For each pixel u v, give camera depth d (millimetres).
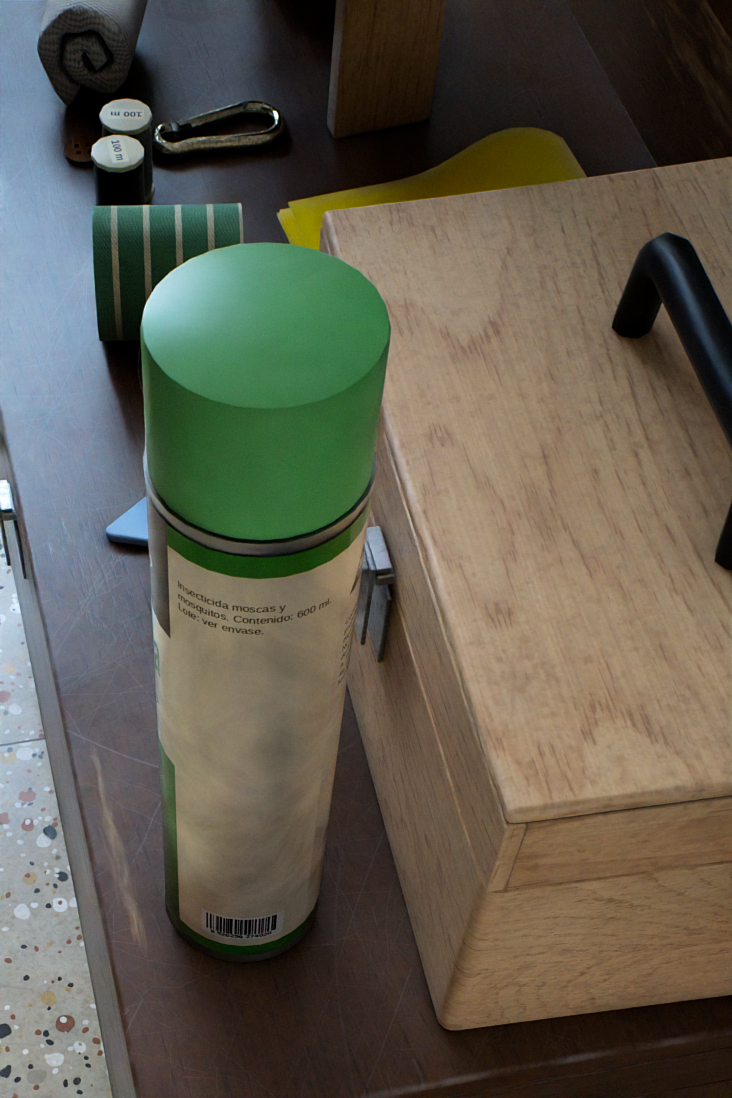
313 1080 547
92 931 763
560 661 461
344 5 808
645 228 574
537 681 457
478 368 535
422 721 519
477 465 508
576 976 529
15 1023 1052
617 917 495
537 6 932
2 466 891
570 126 869
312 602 404
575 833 444
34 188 844
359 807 615
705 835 456
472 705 454
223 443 356
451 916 514
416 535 496
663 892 484
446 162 833
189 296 366
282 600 399
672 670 458
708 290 491
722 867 476
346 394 349
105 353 771
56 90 874
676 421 518
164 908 588
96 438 738
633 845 455
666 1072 580
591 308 551
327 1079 547
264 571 389
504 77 895
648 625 468
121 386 758
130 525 698
